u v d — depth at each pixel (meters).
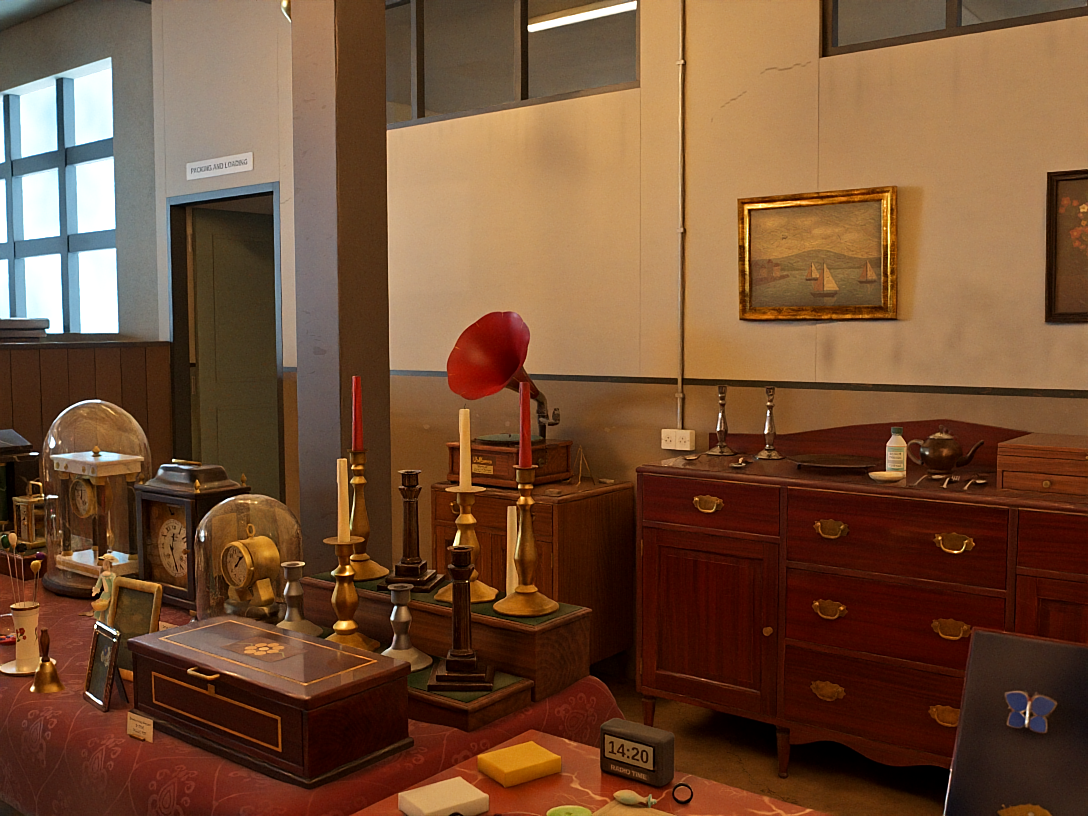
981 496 2.763
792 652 3.116
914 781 3.149
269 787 1.351
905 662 2.907
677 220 3.860
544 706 1.666
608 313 4.071
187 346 5.948
